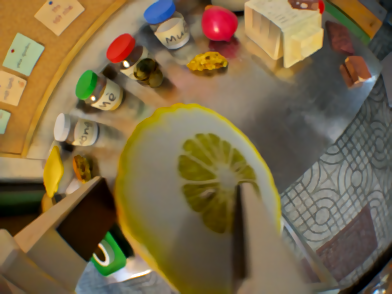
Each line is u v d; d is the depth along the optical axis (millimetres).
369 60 169
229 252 53
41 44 169
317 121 220
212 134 92
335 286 172
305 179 865
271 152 243
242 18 278
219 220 60
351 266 600
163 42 299
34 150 346
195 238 50
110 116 364
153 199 50
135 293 1182
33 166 380
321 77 219
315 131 220
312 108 224
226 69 281
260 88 257
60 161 345
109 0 196
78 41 226
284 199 899
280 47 219
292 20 165
